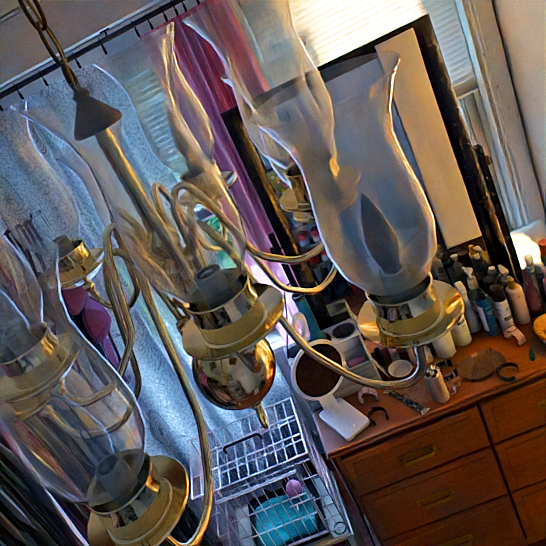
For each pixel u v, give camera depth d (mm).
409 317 418
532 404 1599
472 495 1729
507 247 1789
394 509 1736
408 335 427
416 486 1702
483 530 1792
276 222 1799
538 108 1924
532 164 2141
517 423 1624
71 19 1565
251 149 1733
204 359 378
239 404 583
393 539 1792
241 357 469
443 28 1960
